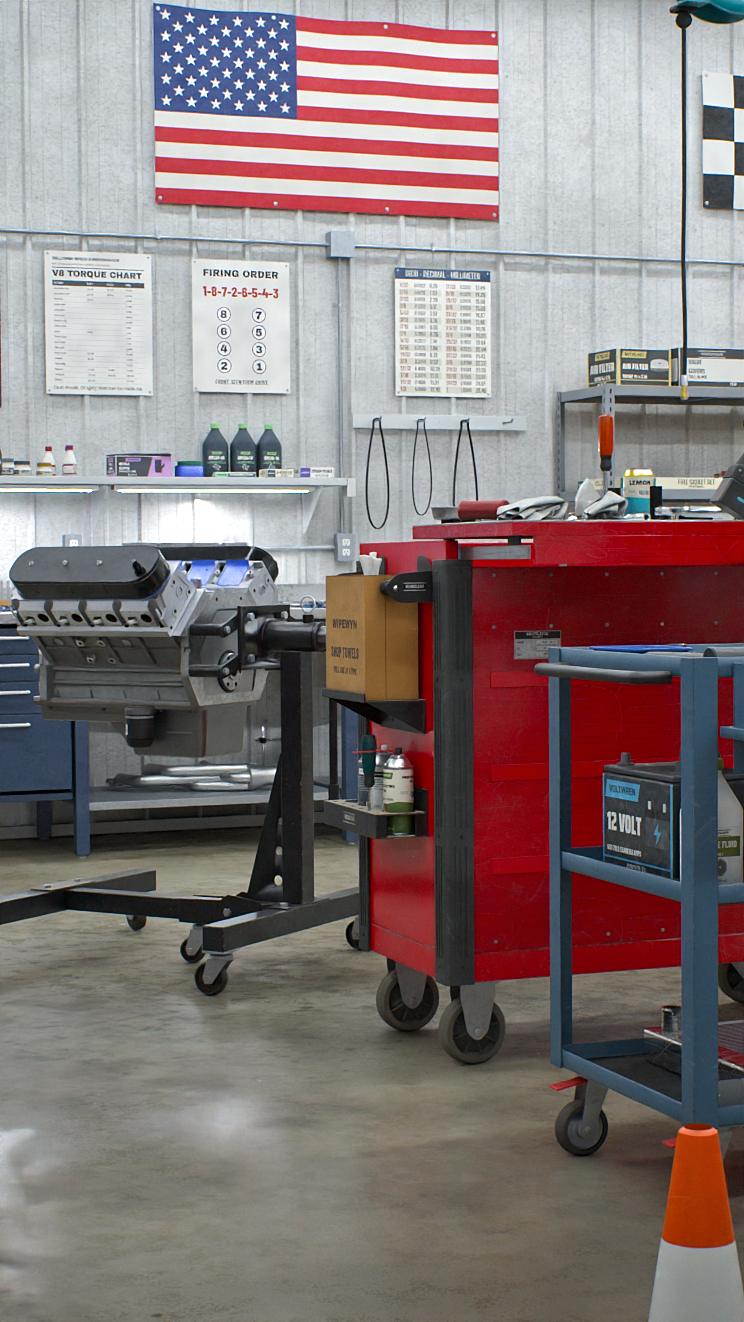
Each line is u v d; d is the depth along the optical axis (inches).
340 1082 188.67
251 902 241.10
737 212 402.84
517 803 192.98
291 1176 159.72
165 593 234.49
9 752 331.06
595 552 179.43
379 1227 147.24
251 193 370.15
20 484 349.00
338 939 260.93
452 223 383.03
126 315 363.72
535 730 193.31
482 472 387.47
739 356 384.06
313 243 373.77
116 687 244.42
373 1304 131.90
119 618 237.60
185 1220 149.17
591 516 181.34
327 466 377.60
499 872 192.50
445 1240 144.29
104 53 361.77
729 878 148.67
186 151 365.79
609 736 195.80
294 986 231.96
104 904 250.87
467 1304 131.77
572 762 194.52
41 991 230.32
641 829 156.40
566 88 390.30
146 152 364.78
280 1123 174.95
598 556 179.54
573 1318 129.18
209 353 368.80
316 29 372.74
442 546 190.43
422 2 380.44
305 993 228.11
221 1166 162.54
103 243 362.77
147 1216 150.16
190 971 241.04
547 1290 134.20
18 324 358.56
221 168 367.60
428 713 194.16
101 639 241.20
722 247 402.08
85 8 360.37
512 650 192.28
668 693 197.66
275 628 238.44
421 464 383.47
